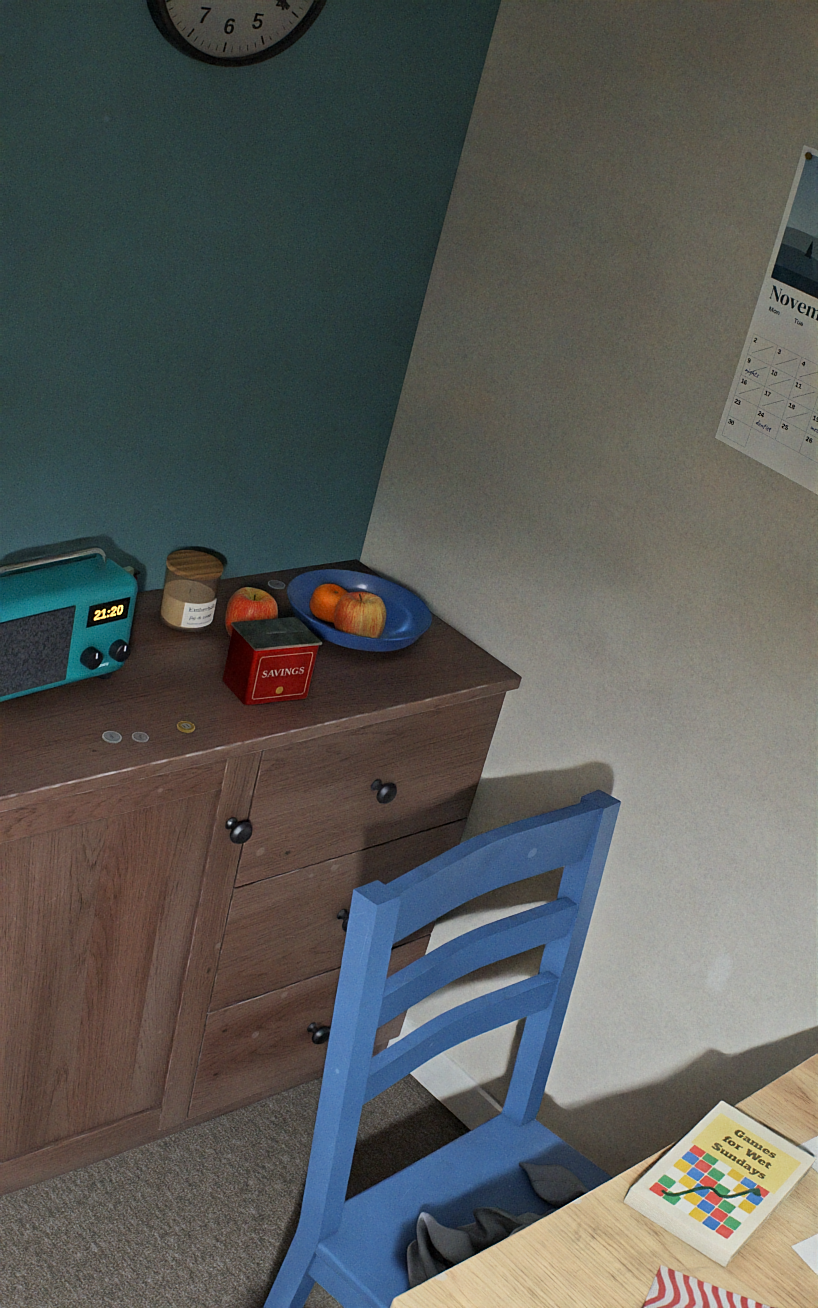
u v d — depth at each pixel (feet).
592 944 7.519
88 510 6.942
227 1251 7.173
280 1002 7.632
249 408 7.278
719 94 6.108
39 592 6.036
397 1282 5.453
